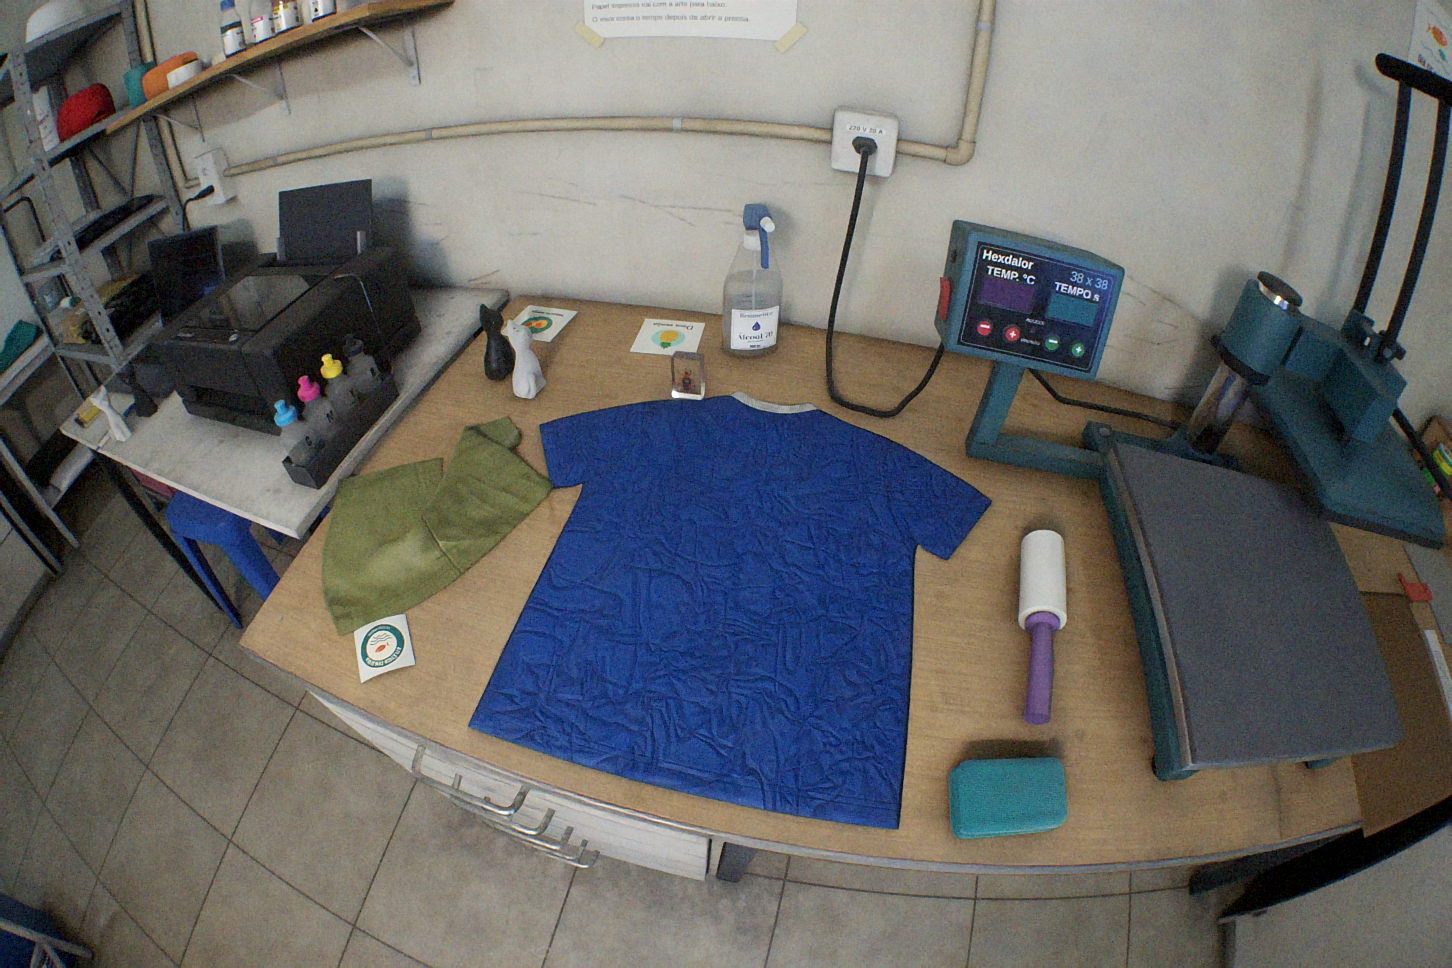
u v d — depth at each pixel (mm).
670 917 888
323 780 1022
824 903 902
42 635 1111
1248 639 373
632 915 889
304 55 729
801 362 860
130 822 805
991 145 660
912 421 765
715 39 653
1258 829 326
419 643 522
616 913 890
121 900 642
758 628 540
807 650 522
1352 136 389
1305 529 460
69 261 725
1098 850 360
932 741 456
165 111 812
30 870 546
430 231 967
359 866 896
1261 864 594
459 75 744
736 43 652
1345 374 405
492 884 913
